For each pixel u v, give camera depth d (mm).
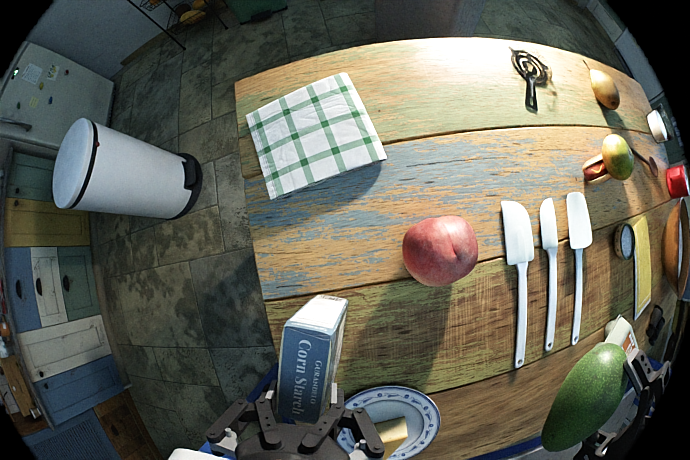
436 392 349
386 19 831
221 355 1244
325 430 170
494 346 333
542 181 320
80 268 1199
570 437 92
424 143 352
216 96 1254
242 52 1234
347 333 369
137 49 1327
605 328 284
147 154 918
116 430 1061
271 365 1199
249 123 377
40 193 881
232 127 1232
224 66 1251
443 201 348
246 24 1237
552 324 309
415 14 702
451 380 343
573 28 848
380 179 362
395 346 358
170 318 1297
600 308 293
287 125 367
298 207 380
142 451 1194
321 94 355
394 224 359
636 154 251
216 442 152
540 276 321
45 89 682
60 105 871
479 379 336
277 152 370
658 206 243
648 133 238
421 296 353
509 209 325
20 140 597
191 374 1280
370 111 363
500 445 322
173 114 1303
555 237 305
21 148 656
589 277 301
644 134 244
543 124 317
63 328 946
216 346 1248
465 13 613
